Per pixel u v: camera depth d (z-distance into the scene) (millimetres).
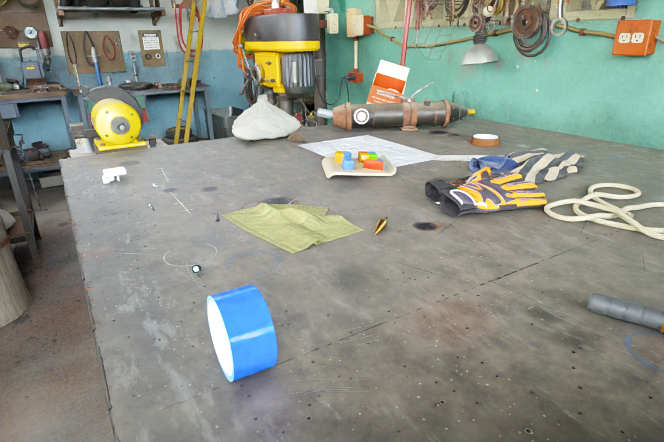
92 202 1089
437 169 1290
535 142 1577
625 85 1523
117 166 1397
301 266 763
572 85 1677
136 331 603
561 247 809
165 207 1045
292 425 452
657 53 1426
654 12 1410
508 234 866
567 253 787
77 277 2736
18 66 4372
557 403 471
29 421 1704
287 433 443
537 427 443
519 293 670
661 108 1447
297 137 1647
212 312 533
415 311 632
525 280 705
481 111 2056
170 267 770
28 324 2291
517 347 556
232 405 478
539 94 1797
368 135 1742
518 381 502
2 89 4177
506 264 755
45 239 3273
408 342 569
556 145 1528
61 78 4577
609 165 1290
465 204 935
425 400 479
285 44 2354
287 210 949
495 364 528
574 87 1672
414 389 494
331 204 1041
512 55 1863
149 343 578
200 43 4186
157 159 1468
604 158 1361
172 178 1264
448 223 923
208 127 4936
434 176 1227
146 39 4838
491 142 1526
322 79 3042
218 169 1340
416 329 594
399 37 2418
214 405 479
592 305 600
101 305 664
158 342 580
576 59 1645
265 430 447
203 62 5224
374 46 2612
